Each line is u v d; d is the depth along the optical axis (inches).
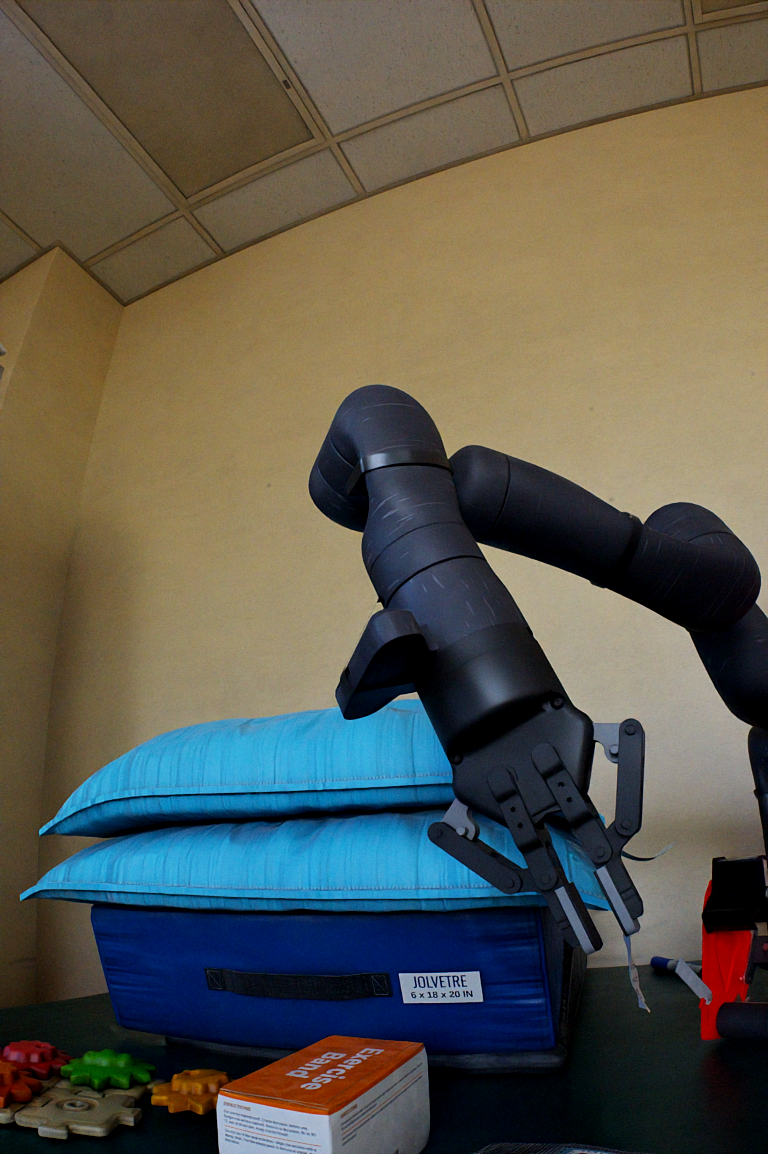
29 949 63.37
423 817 21.94
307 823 23.19
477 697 13.16
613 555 19.32
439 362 69.37
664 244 63.46
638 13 59.33
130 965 23.05
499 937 19.64
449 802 21.68
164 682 69.16
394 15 60.79
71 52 60.04
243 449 76.47
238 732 24.89
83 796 24.40
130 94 66.79
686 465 54.66
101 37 59.06
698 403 56.08
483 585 14.51
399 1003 20.27
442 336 70.54
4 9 53.06
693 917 42.56
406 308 74.28
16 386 77.91
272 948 21.46
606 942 44.33
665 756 47.54
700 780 45.87
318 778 22.71
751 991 24.52
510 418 63.39
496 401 64.72
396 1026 20.24
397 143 77.55
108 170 76.85
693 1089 15.50
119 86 65.50
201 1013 22.09
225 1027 21.80
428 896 19.02
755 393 54.14
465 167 80.22
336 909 20.14
